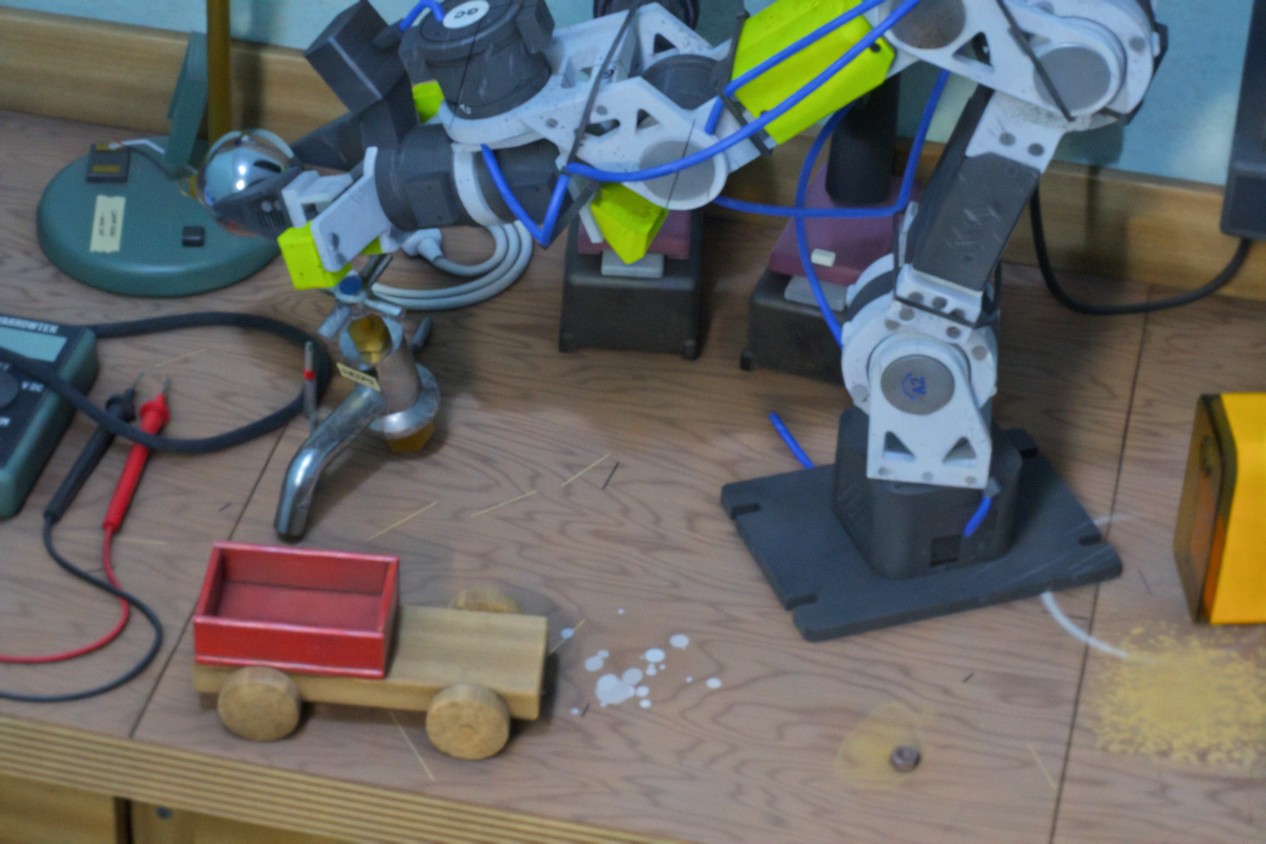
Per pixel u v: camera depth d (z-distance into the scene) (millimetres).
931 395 1806
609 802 1725
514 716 1748
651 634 1833
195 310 2058
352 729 1762
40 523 1888
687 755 1756
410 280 2092
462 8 1771
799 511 1909
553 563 1879
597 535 1900
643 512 1918
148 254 2065
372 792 1730
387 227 1830
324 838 1794
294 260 1793
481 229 2140
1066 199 2098
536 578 1868
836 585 1857
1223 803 1738
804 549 1882
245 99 2186
